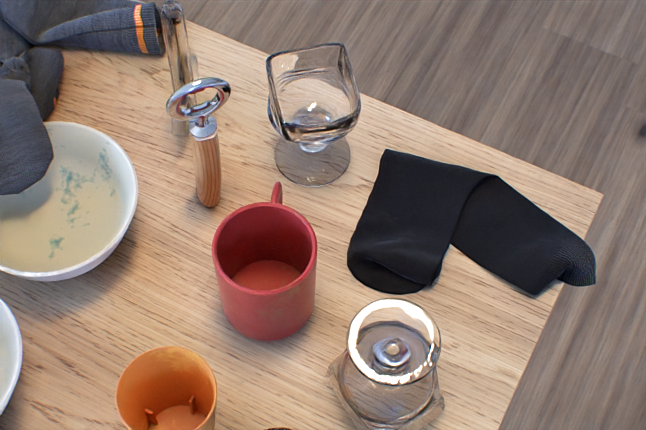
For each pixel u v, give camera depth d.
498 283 0.973
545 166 1.926
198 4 2.095
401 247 0.973
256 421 0.908
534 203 1.014
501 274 0.970
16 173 0.947
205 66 1.086
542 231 0.996
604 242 1.854
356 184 1.021
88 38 1.073
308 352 0.938
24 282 0.967
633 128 1.968
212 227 0.997
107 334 0.944
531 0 2.111
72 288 0.965
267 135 1.047
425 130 1.052
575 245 0.982
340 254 0.985
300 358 0.936
